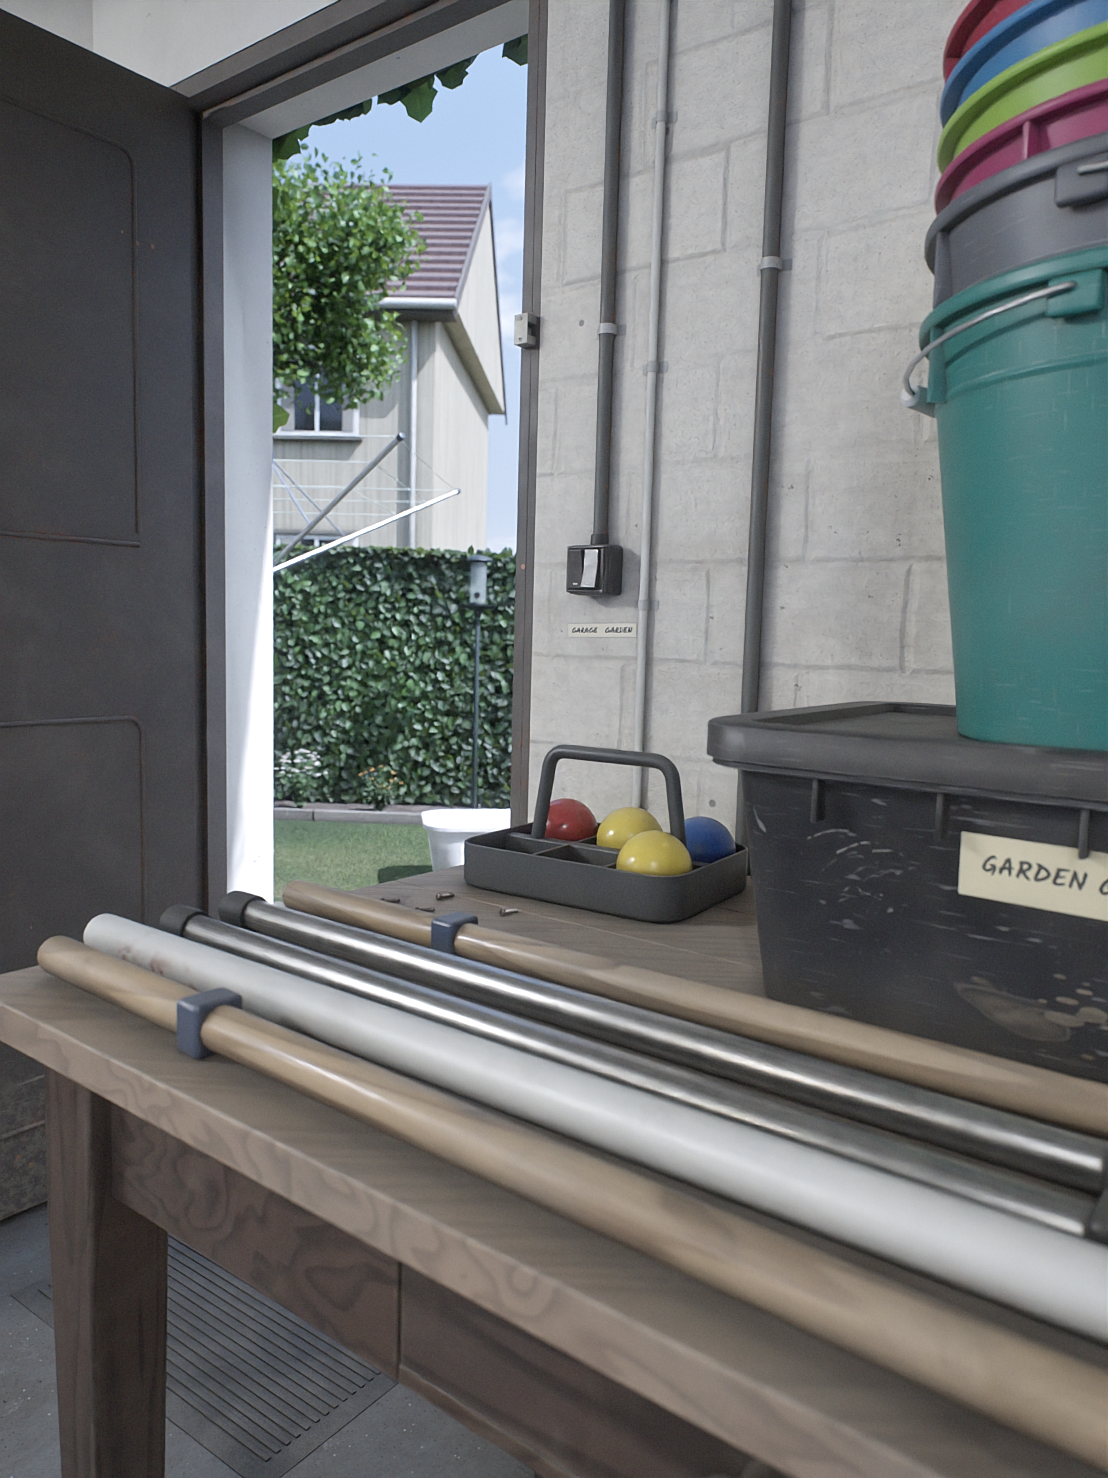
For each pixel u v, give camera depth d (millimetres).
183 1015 625
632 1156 496
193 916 825
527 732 1502
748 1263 397
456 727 5844
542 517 1458
